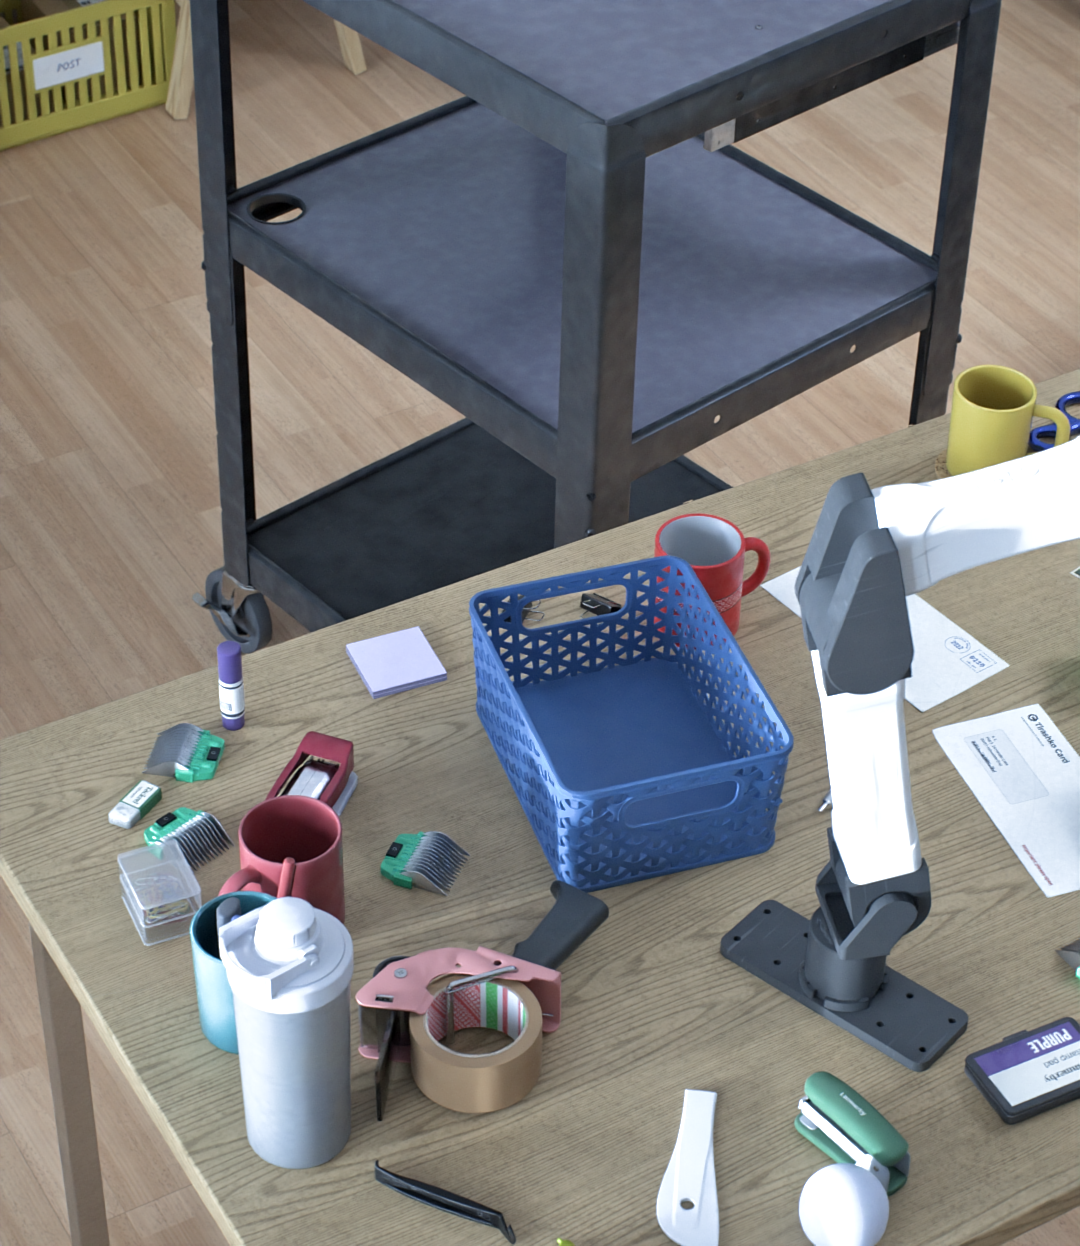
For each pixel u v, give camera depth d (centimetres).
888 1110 216.0
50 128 472.0
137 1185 303.2
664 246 324.0
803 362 306.8
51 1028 259.5
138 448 406.1
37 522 392.3
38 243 448.0
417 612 261.0
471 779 243.7
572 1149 212.5
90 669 368.4
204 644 372.8
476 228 326.0
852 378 423.7
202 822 236.7
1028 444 282.9
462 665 255.3
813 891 234.1
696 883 234.6
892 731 205.9
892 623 196.6
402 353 308.8
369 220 326.8
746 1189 209.9
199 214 455.7
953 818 241.3
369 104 484.4
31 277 440.3
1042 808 242.3
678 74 275.8
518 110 275.3
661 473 371.0
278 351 425.9
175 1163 305.7
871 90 492.3
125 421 411.2
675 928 230.5
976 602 263.9
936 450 282.4
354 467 403.7
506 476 369.7
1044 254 452.1
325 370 422.2
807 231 327.3
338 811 239.2
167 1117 214.0
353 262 319.8
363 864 235.4
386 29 286.4
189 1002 223.1
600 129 266.6
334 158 336.7
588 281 277.4
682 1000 224.4
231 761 244.8
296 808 228.0
